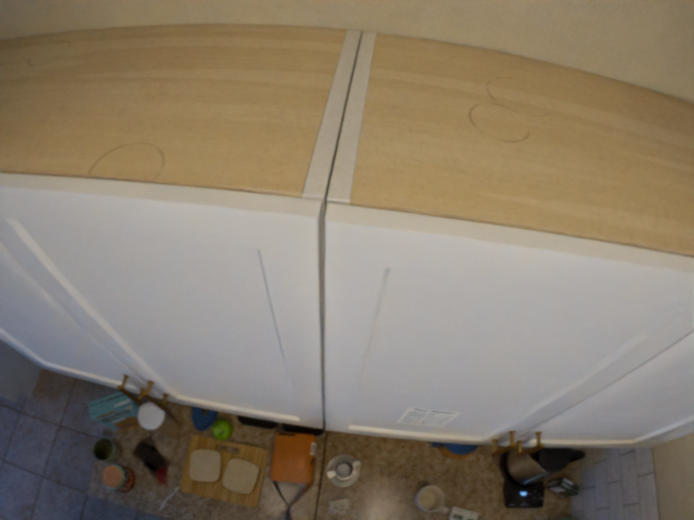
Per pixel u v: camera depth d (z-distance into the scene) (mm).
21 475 1884
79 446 2036
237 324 507
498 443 888
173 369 726
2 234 391
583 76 467
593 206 328
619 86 465
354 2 460
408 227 306
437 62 450
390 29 485
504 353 481
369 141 358
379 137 362
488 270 331
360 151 350
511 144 368
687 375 499
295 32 480
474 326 431
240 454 1278
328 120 373
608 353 456
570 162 360
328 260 348
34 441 2012
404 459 1307
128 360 705
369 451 1320
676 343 403
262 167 334
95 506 1856
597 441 863
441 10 453
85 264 435
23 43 494
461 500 1228
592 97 438
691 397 580
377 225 305
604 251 302
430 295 389
